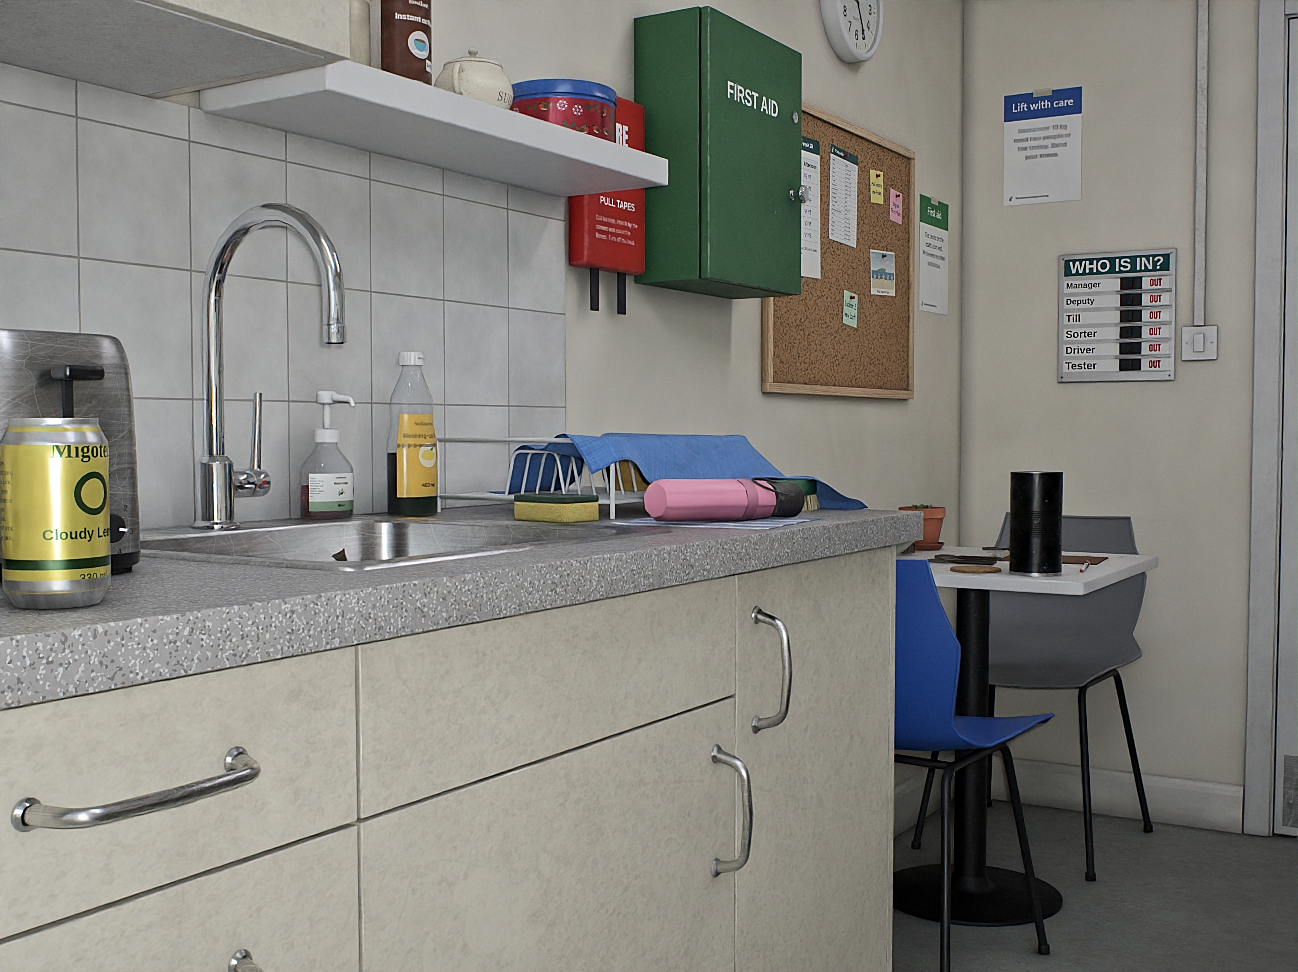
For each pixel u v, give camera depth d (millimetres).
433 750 1135
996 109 3781
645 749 1412
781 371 2906
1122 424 3637
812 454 3066
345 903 1053
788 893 1700
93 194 1504
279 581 1049
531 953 1255
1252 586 3470
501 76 1862
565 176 2050
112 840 875
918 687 2383
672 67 2379
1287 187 3405
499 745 1209
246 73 1462
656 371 2508
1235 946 2739
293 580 1056
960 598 3008
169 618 860
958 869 3033
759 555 1526
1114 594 3518
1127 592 3493
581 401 2311
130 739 885
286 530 1605
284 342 1744
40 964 833
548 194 2205
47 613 865
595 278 2298
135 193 1550
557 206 2227
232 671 955
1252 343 3460
